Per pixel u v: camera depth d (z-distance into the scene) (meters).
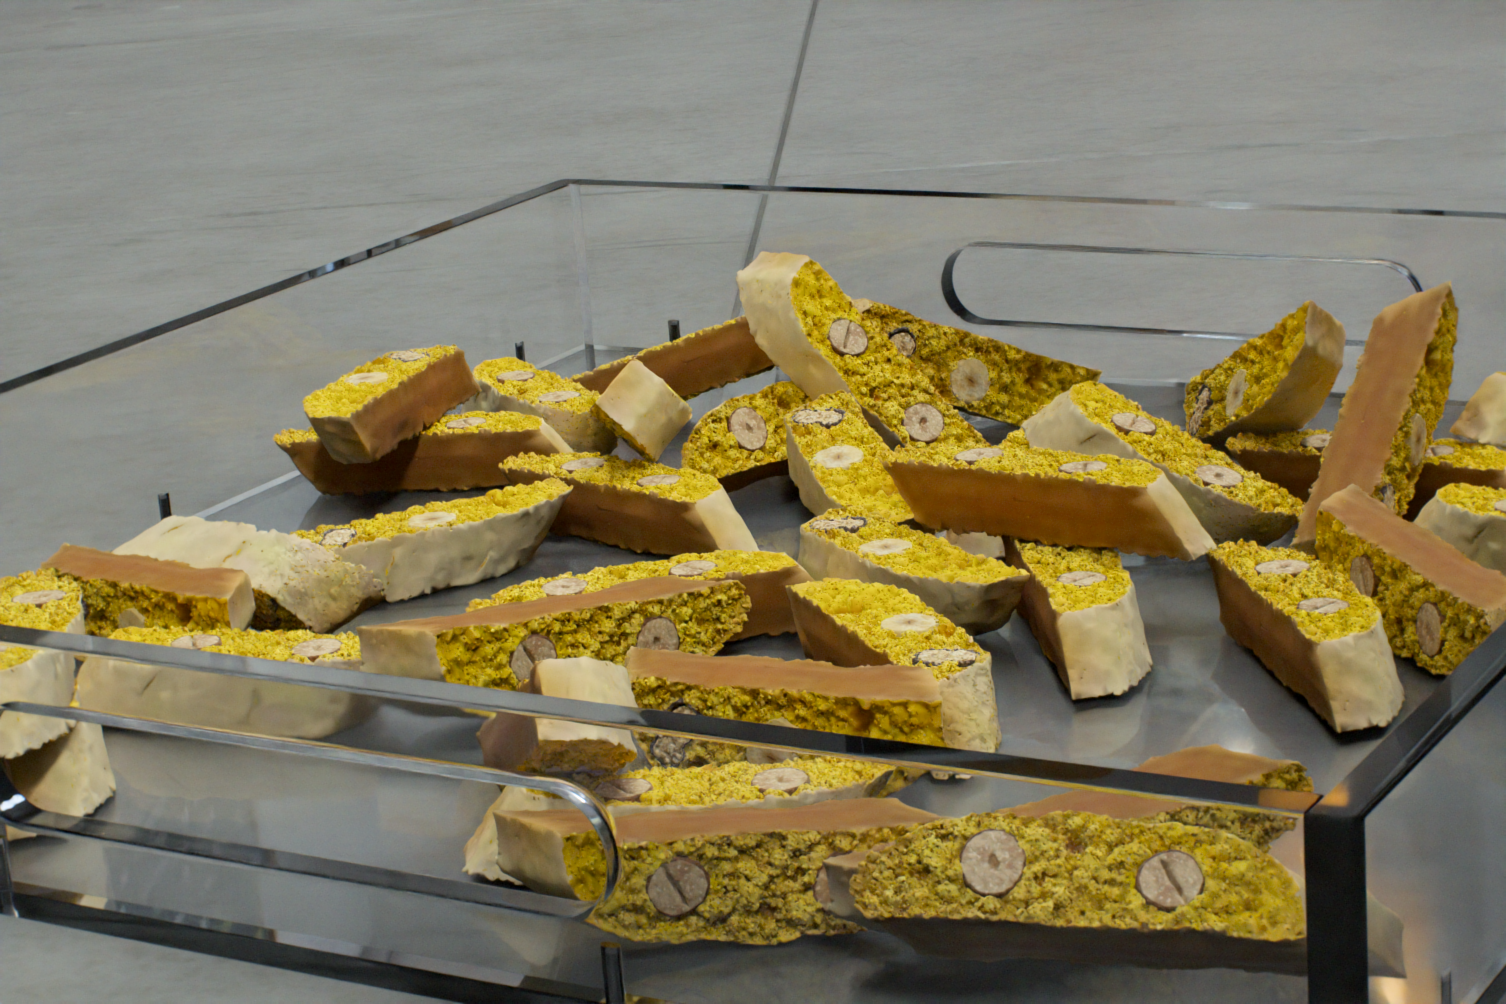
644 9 2.019
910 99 1.629
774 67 1.759
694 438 0.942
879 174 1.447
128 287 1.341
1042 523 0.826
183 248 1.410
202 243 1.417
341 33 2.024
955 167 1.449
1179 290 1.191
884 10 1.936
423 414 0.980
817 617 0.796
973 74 1.688
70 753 0.748
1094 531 0.817
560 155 1.553
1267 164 1.403
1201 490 0.857
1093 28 1.808
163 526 0.878
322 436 0.944
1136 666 0.777
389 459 0.984
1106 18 1.840
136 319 1.281
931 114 1.583
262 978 0.669
